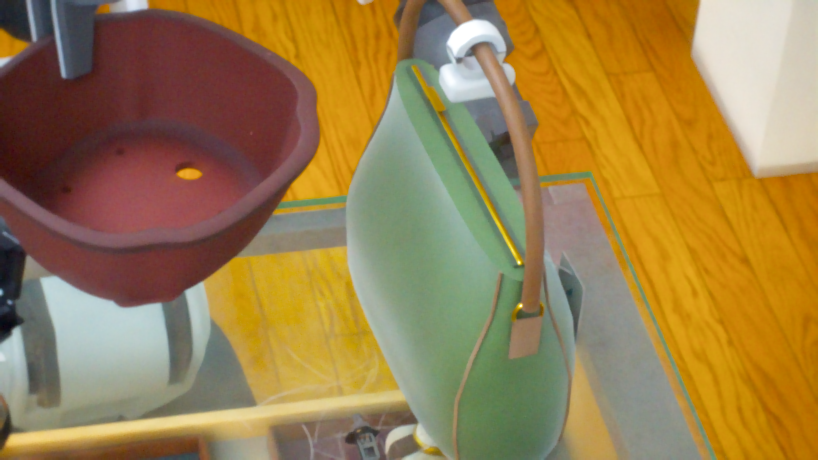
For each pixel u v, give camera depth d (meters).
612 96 3.272
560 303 1.410
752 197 3.115
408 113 1.458
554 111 3.235
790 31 2.976
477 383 1.385
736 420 2.777
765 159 3.128
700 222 3.066
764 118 3.090
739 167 3.164
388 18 3.384
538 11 3.425
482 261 1.364
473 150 1.431
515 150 1.307
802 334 2.906
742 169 3.161
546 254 1.436
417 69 1.489
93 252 1.283
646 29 3.408
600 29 3.399
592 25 3.406
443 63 1.848
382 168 1.493
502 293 1.353
